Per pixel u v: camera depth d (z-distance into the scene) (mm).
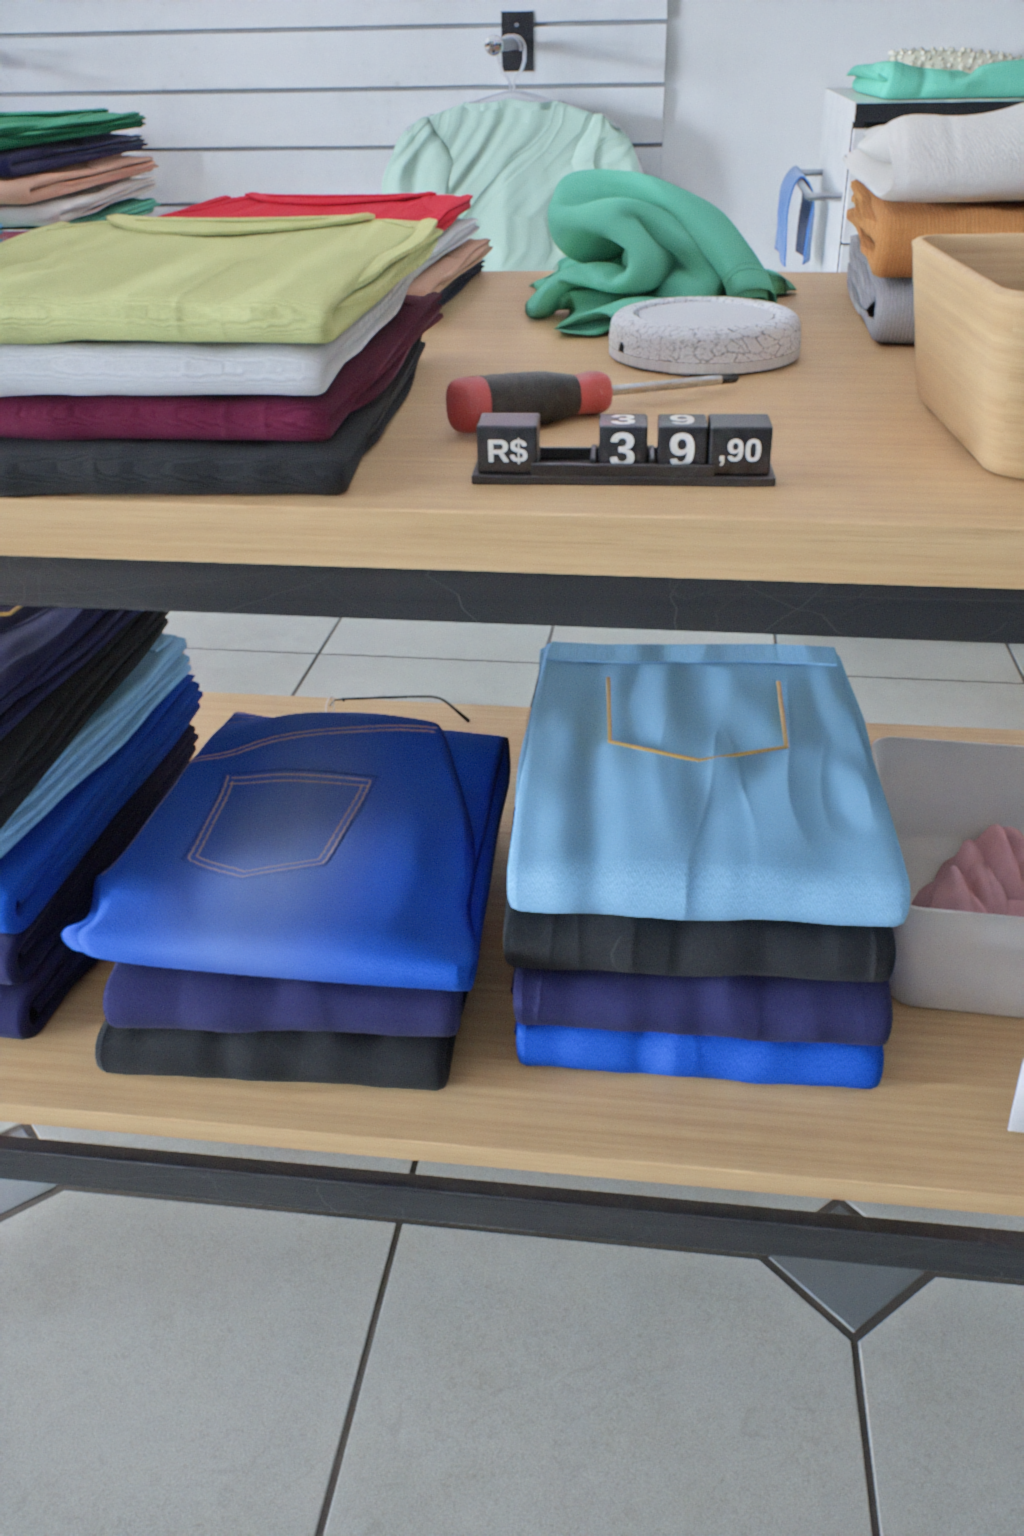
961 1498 942
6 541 643
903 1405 1006
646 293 1001
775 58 2307
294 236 768
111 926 866
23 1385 1035
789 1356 1045
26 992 938
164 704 1146
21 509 633
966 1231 807
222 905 884
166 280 619
